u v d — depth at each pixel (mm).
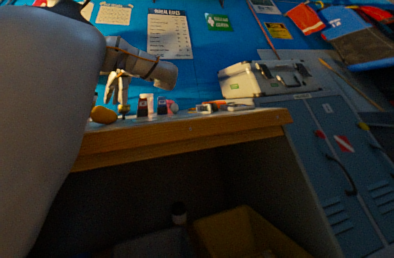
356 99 1254
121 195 639
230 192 683
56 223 561
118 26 1170
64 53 237
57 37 240
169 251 447
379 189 531
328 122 645
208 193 703
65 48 242
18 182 157
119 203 625
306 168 520
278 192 474
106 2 1292
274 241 439
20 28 208
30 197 159
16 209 150
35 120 184
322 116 656
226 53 1246
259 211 533
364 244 435
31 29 217
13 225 145
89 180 645
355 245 430
